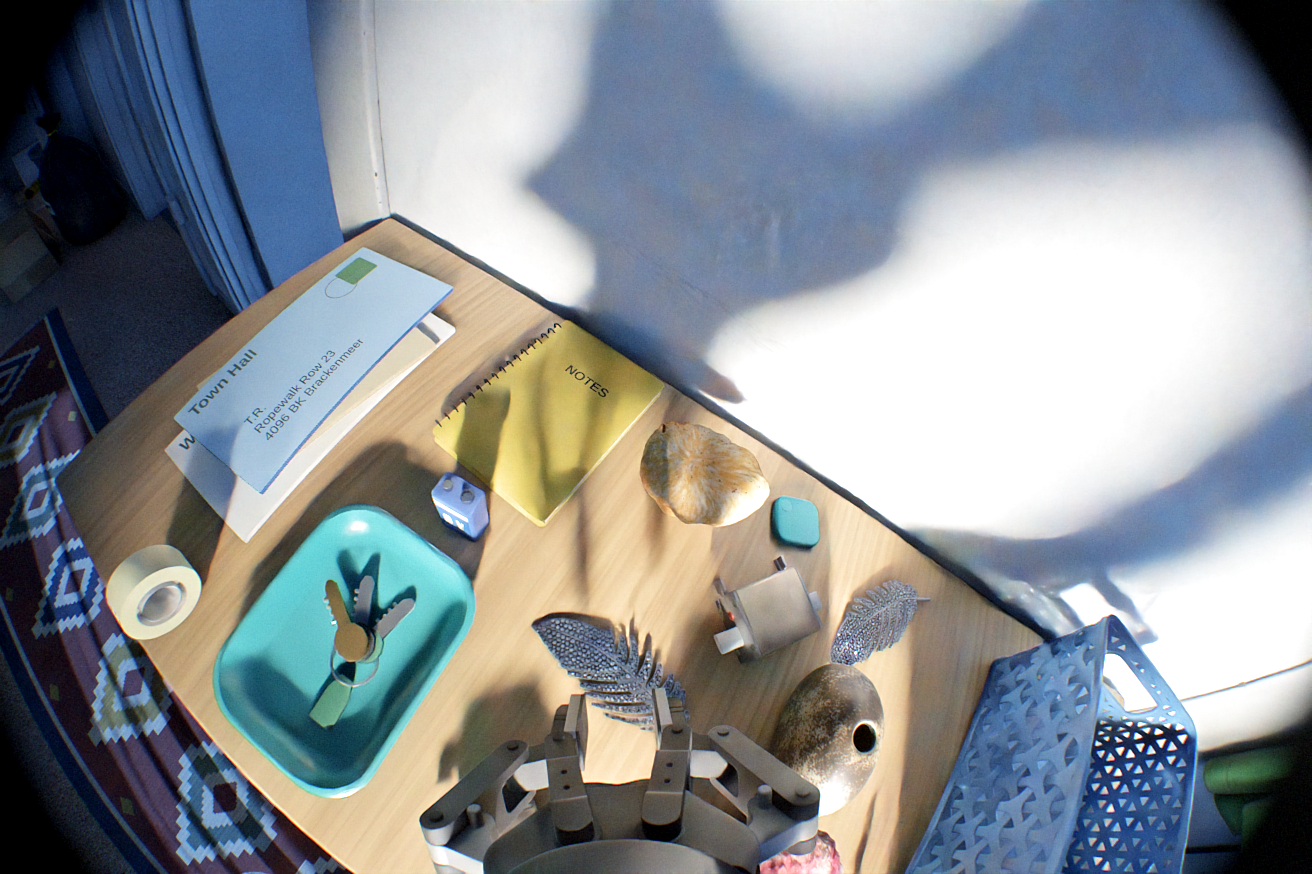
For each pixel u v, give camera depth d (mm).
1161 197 126
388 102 315
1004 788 203
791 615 265
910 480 333
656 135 249
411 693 205
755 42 185
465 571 257
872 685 219
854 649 290
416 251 384
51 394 775
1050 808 162
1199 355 152
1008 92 142
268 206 921
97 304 978
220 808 542
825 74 181
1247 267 111
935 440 297
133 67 482
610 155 272
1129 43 95
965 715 282
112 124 848
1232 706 249
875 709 203
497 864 96
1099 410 211
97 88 709
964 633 322
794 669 276
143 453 219
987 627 331
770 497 343
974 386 254
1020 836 163
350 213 432
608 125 257
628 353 398
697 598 287
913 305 244
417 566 244
